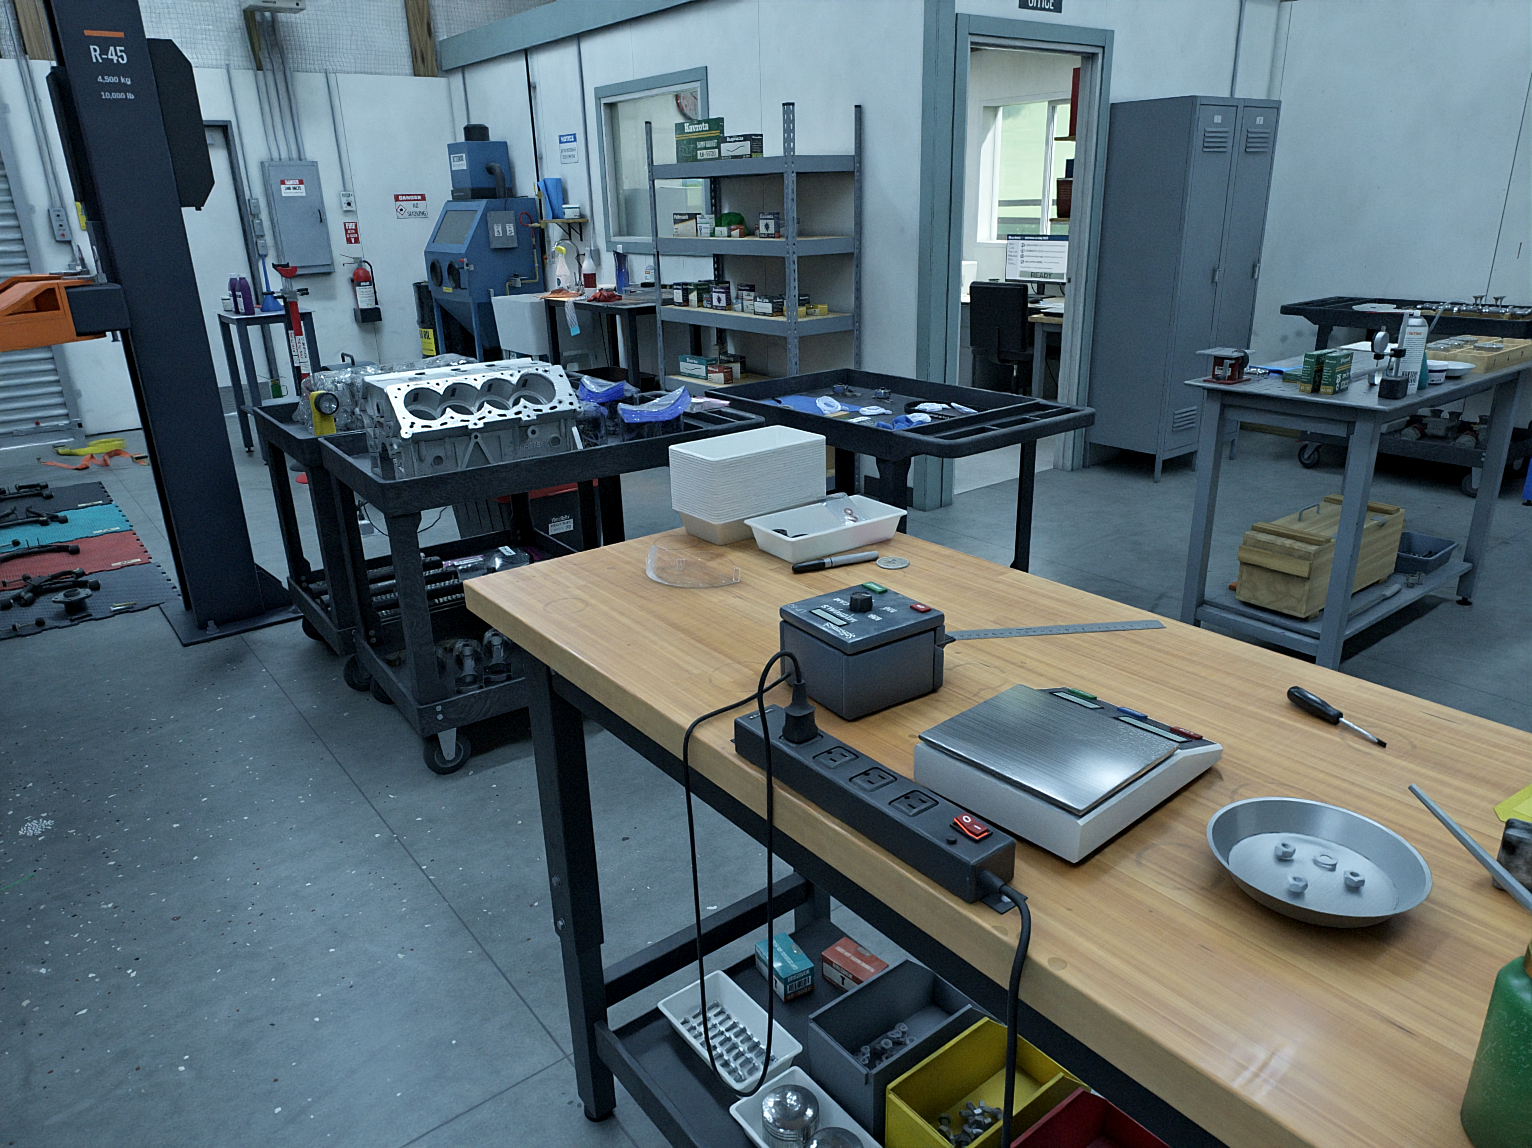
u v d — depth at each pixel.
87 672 3.518
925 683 1.097
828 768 0.902
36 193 6.744
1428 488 5.156
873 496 5.291
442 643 3.160
